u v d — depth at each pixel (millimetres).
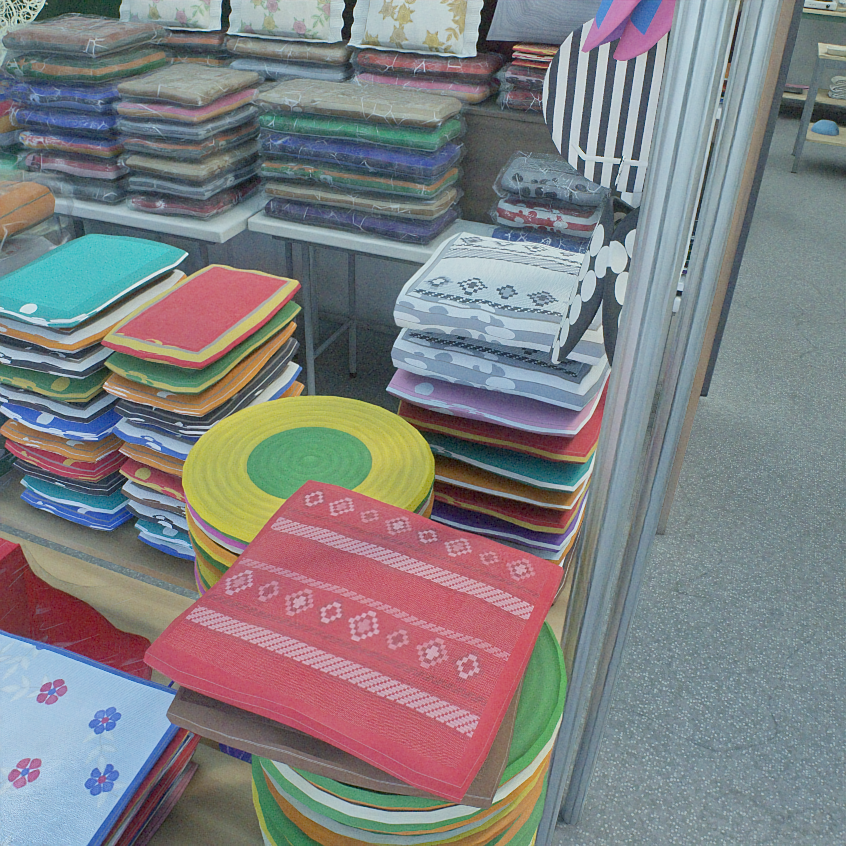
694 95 570
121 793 812
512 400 1062
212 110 2305
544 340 970
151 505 1195
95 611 1442
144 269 1223
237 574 686
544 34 2205
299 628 633
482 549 723
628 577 1324
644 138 896
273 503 872
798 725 1937
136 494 1202
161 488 1174
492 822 665
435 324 1011
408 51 2359
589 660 897
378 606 653
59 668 933
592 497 785
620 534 800
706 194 990
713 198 983
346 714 573
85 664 941
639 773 1822
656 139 601
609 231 778
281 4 2424
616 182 783
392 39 2357
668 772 1826
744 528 2529
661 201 615
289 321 1226
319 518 743
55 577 1843
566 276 1061
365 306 3480
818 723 1942
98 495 1287
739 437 2941
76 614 1421
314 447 955
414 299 1018
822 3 6485
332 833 661
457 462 1138
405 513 757
